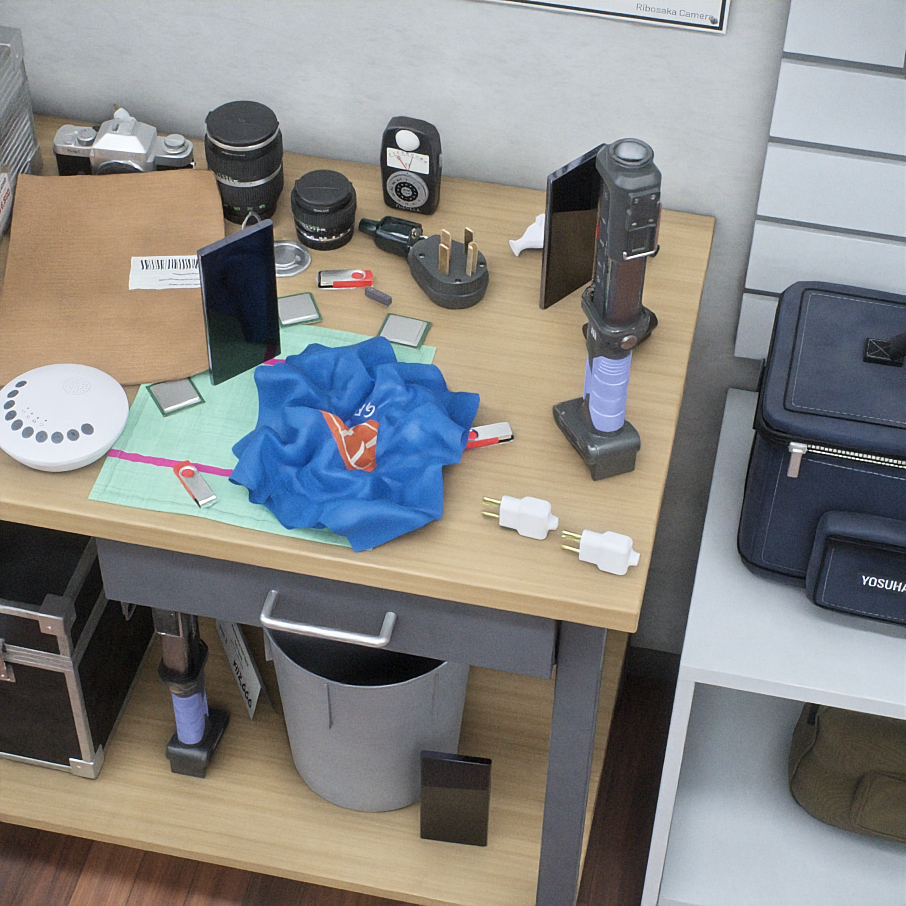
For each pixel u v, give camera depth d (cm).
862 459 185.7
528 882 223.0
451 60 200.2
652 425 185.8
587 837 227.3
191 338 191.7
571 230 191.5
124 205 201.6
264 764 233.0
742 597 202.9
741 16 189.5
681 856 233.9
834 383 189.1
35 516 178.3
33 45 210.0
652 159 157.5
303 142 211.8
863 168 196.1
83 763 228.5
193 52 206.2
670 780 212.2
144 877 242.9
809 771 229.3
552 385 189.2
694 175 204.1
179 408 185.4
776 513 194.7
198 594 183.6
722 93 196.2
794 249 205.1
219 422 184.7
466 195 208.2
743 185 203.8
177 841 225.6
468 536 176.0
